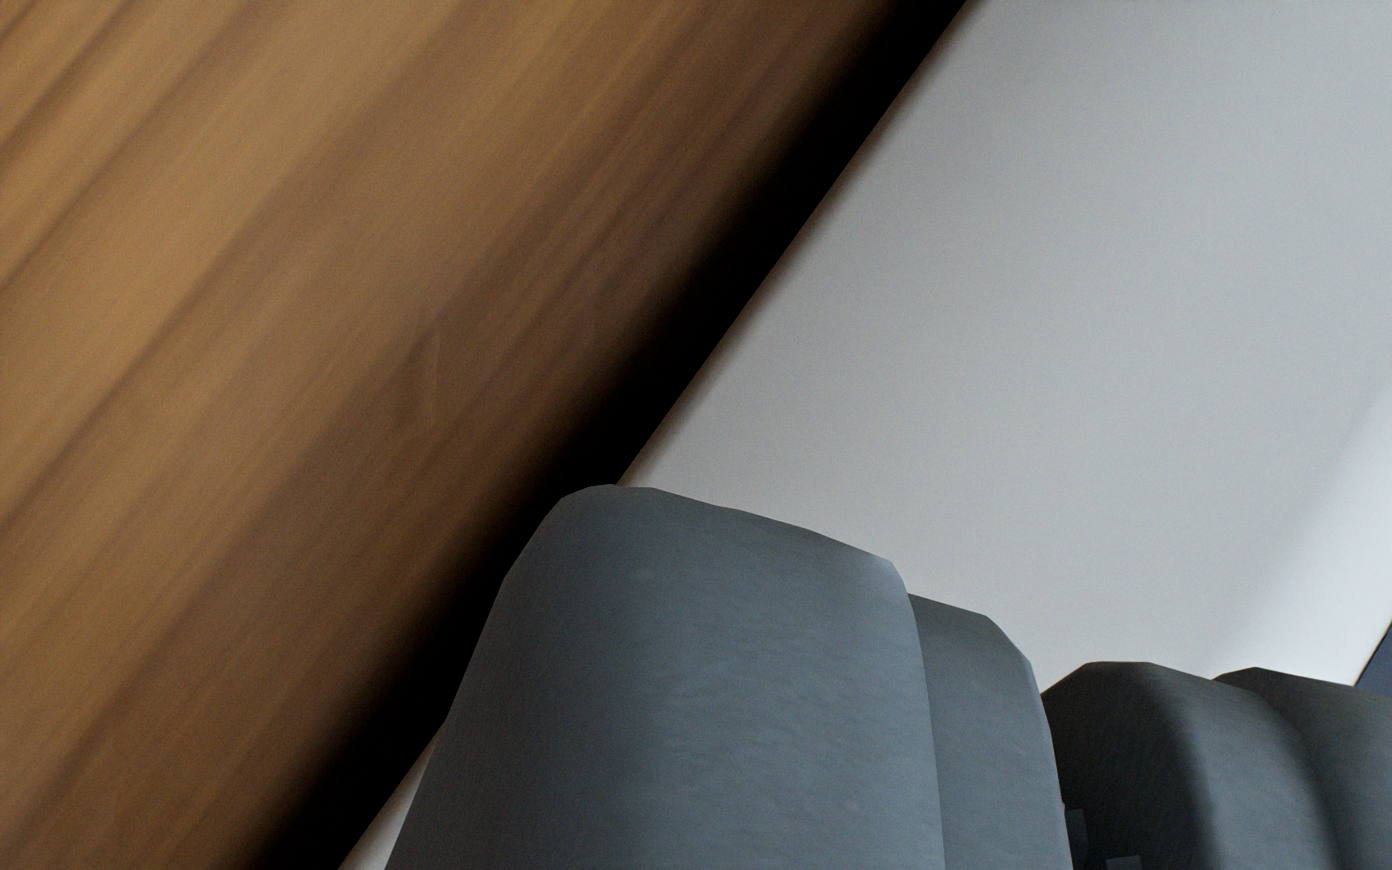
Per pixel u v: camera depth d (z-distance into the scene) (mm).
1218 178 332
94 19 286
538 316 341
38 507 296
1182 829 85
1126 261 329
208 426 309
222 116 300
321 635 328
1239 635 302
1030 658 306
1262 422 314
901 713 82
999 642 88
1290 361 317
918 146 345
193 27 295
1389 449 309
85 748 308
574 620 85
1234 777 86
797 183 368
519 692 86
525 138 332
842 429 327
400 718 340
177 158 298
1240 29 342
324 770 334
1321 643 302
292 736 329
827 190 373
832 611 84
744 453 328
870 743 81
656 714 80
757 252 366
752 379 333
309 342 316
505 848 82
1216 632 302
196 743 319
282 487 319
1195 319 323
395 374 327
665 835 77
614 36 339
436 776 93
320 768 333
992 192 339
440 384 332
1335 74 335
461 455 337
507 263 335
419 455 332
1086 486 315
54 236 289
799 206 370
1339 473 309
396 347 326
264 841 329
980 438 322
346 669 332
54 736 304
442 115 322
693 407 333
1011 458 319
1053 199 336
